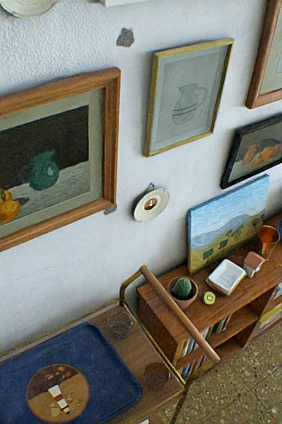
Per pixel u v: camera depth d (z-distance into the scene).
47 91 0.731
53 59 0.735
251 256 1.438
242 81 1.066
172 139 1.050
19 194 0.881
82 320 1.395
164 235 1.335
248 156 1.296
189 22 0.847
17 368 1.148
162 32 0.828
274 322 1.991
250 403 1.758
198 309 1.368
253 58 1.031
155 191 1.134
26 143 0.803
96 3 0.707
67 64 0.758
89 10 0.709
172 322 1.330
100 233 1.143
